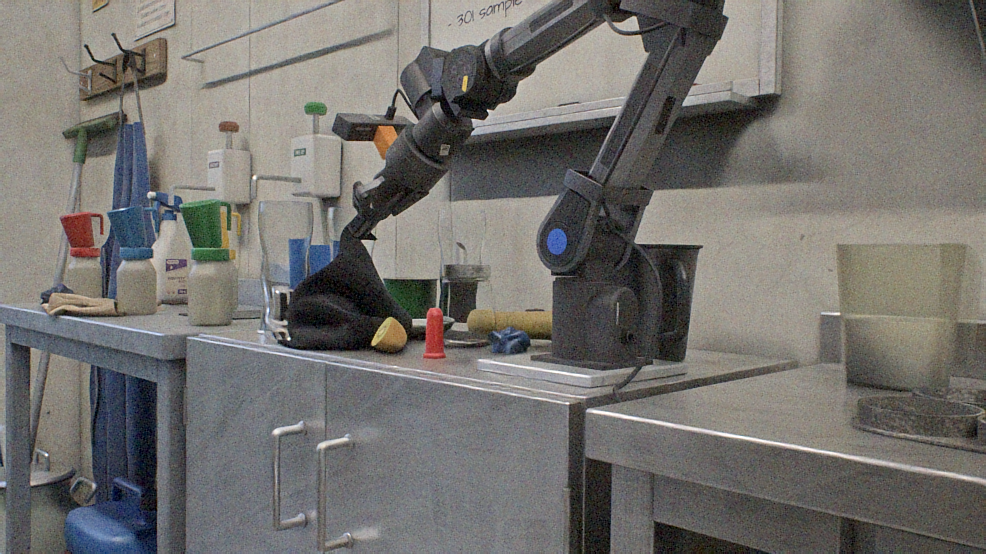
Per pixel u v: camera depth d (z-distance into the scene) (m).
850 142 0.948
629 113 0.779
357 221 1.090
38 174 2.606
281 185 1.820
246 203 1.930
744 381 0.807
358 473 0.899
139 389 2.184
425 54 0.997
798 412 0.645
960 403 0.598
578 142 1.229
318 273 1.042
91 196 2.628
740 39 1.026
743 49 1.023
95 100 2.594
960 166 0.868
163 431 1.237
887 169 0.919
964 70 0.864
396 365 0.888
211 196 1.893
